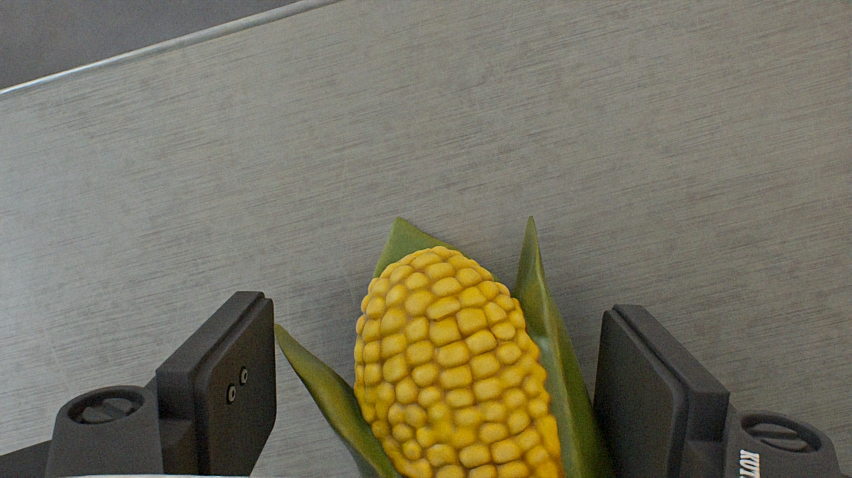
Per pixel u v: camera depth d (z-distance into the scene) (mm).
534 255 121
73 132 164
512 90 152
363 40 156
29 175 166
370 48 155
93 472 66
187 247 162
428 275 114
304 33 157
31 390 167
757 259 147
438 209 154
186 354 91
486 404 102
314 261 158
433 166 154
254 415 112
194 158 161
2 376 168
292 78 158
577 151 151
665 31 148
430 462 102
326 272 158
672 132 148
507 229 153
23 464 76
